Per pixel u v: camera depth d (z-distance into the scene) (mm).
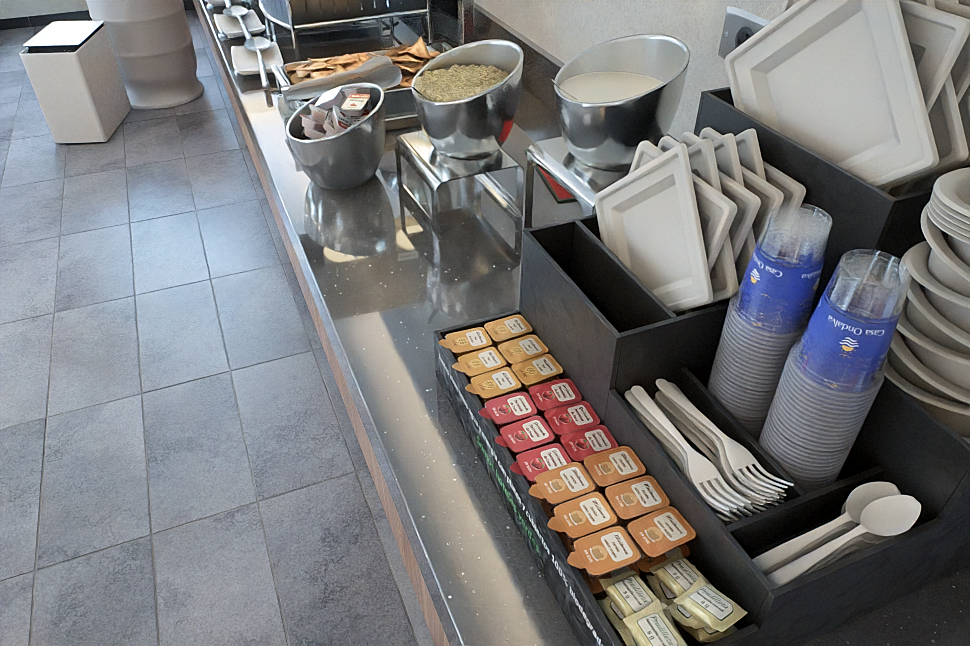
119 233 2939
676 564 595
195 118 3844
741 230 671
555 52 1488
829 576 542
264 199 3157
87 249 2846
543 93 1539
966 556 655
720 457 629
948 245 570
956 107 592
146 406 2169
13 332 2444
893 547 561
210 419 2127
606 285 779
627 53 1010
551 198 1230
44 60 3328
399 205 1212
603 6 1284
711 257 675
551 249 823
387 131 1444
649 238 752
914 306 599
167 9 3724
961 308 551
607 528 624
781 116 729
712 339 709
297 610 1657
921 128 583
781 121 730
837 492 605
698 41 1074
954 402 581
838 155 674
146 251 2834
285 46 1853
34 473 1970
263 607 1663
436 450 791
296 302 2574
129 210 3087
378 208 1204
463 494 744
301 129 1276
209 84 4229
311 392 2215
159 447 2043
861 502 598
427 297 1010
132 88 3891
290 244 2409
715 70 1055
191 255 2811
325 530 1826
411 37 1909
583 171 978
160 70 3834
